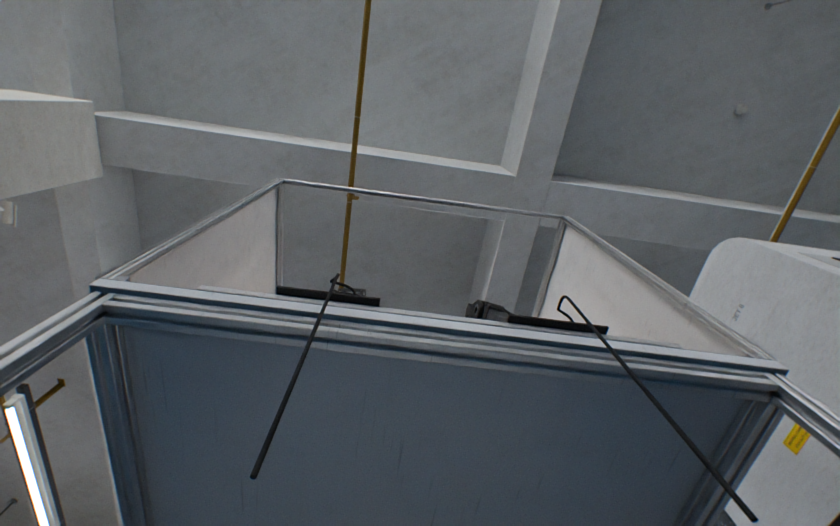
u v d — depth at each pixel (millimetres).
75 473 5377
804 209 3833
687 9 3230
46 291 4325
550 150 3110
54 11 2813
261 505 807
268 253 1551
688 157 3669
